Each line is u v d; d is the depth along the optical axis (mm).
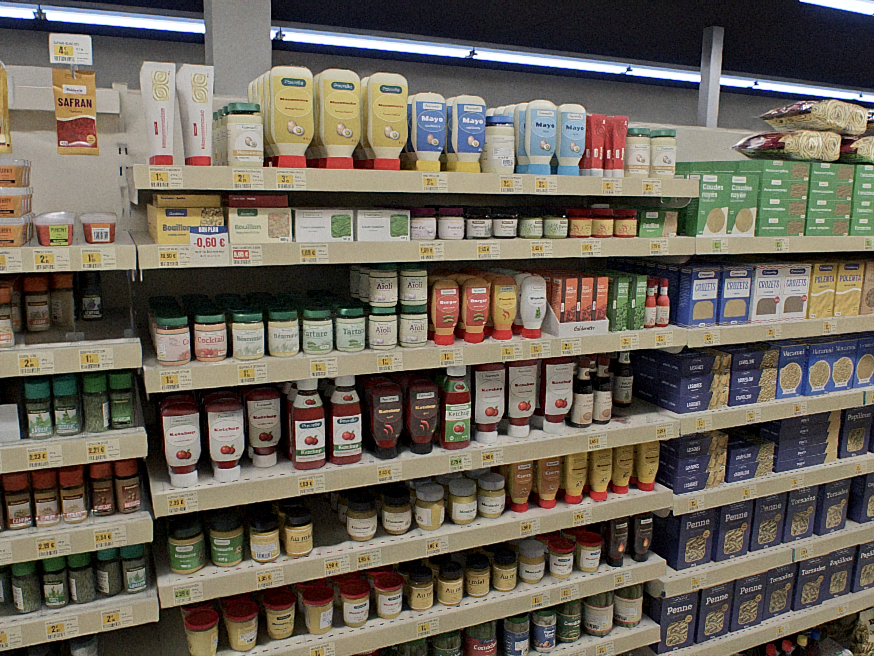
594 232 1818
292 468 1610
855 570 2506
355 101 1511
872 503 2480
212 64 3731
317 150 1622
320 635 1696
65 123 1343
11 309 1341
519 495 1867
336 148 1513
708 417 2031
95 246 1326
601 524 2050
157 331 1436
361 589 1728
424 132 1586
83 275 1586
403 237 1593
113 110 1672
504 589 1889
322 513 1851
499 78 7338
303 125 1470
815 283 2161
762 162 1995
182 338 1442
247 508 1650
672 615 2165
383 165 1559
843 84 7600
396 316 1633
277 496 1552
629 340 1865
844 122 2116
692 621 2200
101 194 1743
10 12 4537
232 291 1911
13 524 1390
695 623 2227
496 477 1849
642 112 8113
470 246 1634
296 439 1583
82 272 1586
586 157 1817
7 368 1299
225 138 1495
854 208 2163
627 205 2183
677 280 2016
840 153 2186
